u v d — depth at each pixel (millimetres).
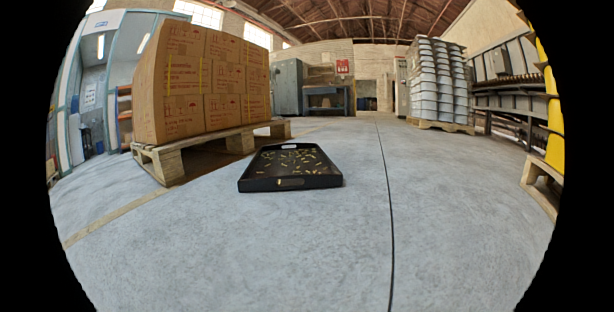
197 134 683
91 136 1299
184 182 487
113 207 235
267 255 227
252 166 583
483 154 638
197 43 570
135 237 180
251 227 295
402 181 456
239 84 918
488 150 720
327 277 183
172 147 455
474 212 226
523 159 386
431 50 1484
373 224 288
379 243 235
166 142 526
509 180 268
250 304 135
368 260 204
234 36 782
